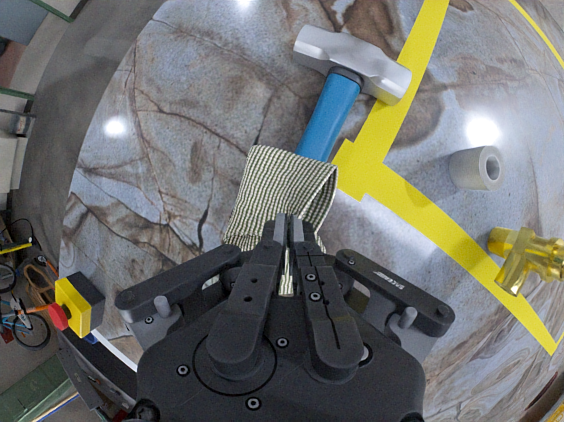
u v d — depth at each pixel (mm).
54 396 666
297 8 178
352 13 171
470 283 188
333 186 145
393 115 182
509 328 182
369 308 80
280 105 194
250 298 65
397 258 197
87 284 241
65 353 864
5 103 839
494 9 126
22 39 990
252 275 74
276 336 57
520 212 168
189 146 208
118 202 226
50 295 1379
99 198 230
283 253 111
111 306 249
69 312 198
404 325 61
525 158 158
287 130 196
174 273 80
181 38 196
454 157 172
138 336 57
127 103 212
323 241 203
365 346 51
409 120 180
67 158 1147
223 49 193
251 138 201
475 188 151
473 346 194
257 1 181
